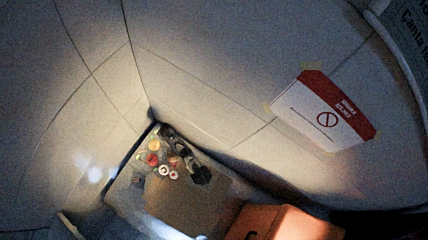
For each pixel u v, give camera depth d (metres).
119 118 0.569
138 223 0.643
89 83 0.333
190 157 0.626
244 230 0.580
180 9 0.229
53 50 0.180
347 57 0.143
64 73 0.237
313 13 0.132
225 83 0.330
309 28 0.150
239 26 0.206
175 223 0.686
